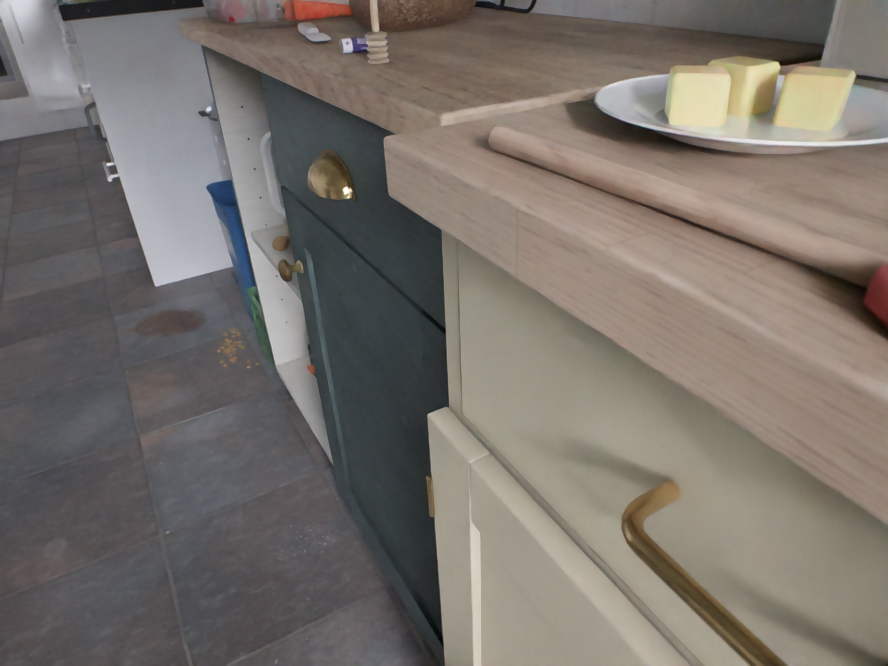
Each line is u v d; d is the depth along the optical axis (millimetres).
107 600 1113
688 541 261
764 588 230
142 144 1947
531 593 380
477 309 367
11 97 4067
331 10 973
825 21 573
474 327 378
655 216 231
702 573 259
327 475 1365
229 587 1130
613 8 791
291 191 812
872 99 324
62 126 4340
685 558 266
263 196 1330
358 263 658
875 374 144
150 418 1556
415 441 698
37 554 1206
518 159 297
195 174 2072
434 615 867
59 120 4313
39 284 2239
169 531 1248
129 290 2165
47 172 3469
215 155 2076
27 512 1301
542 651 414
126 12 1759
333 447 1098
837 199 239
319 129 636
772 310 170
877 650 193
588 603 319
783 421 167
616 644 306
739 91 327
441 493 474
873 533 183
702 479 242
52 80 4144
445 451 438
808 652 219
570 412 312
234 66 1182
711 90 307
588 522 329
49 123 4291
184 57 1893
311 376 1499
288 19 957
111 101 1848
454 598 530
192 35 1024
